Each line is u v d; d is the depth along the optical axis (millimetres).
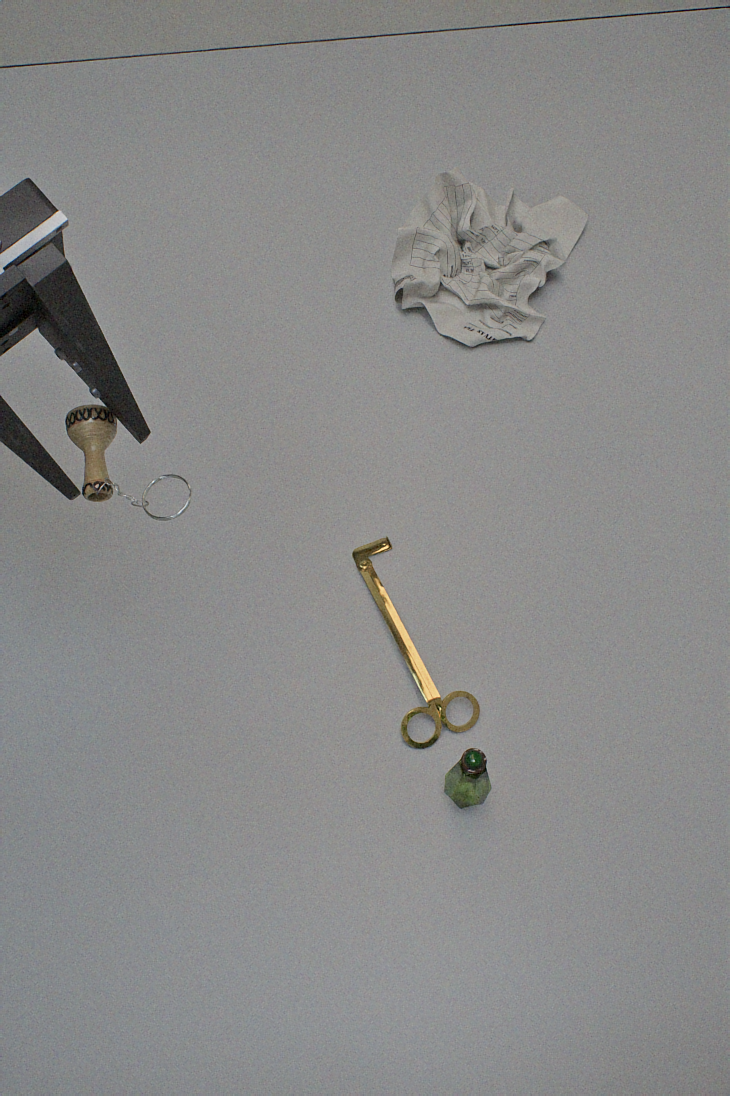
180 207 934
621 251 892
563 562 735
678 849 630
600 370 824
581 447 786
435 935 607
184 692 691
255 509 764
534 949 602
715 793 647
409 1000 590
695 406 804
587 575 729
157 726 679
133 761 667
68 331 416
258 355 841
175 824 645
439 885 622
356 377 827
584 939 604
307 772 660
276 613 719
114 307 873
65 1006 592
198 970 601
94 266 898
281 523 757
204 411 813
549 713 677
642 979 592
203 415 811
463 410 807
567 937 605
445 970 597
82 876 630
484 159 957
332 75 1027
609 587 724
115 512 766
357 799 650
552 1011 585
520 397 812
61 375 835
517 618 713
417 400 813
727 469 772
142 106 1009
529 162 954
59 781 661
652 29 1053
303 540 749
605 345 838
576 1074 568
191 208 933
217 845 638
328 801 650
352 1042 579
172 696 689
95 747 672
